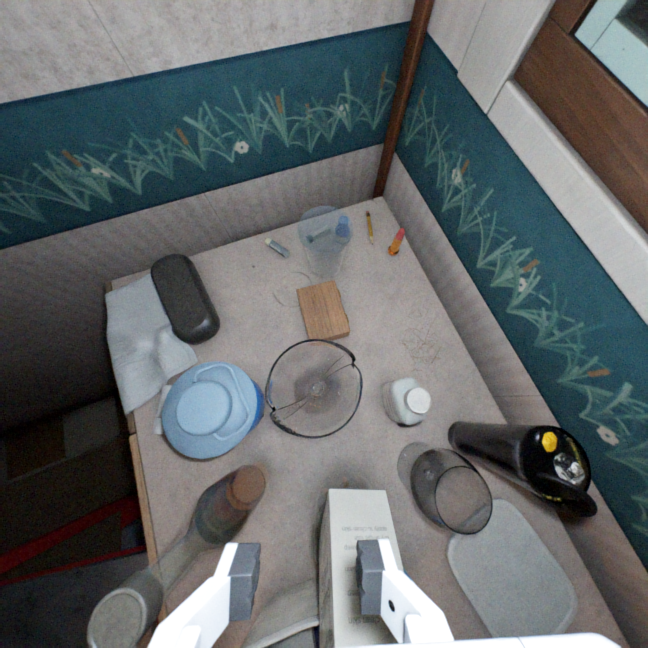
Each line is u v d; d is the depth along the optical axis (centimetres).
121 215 47.3
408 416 32.7
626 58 20.1
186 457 39.9
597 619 36.2
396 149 54.2
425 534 38.3
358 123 49.2
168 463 39.6
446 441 42.2
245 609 10.8
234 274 49.4
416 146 47.9
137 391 41.9
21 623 44.0
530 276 35.4
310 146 49.6
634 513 33.3
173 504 38.0
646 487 30.8
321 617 23.2
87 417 127.5
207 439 31.0
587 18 21.3
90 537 113.1
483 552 37.3
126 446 120.1
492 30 27.4
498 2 26.0
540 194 30.4
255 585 11.8
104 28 27.7
